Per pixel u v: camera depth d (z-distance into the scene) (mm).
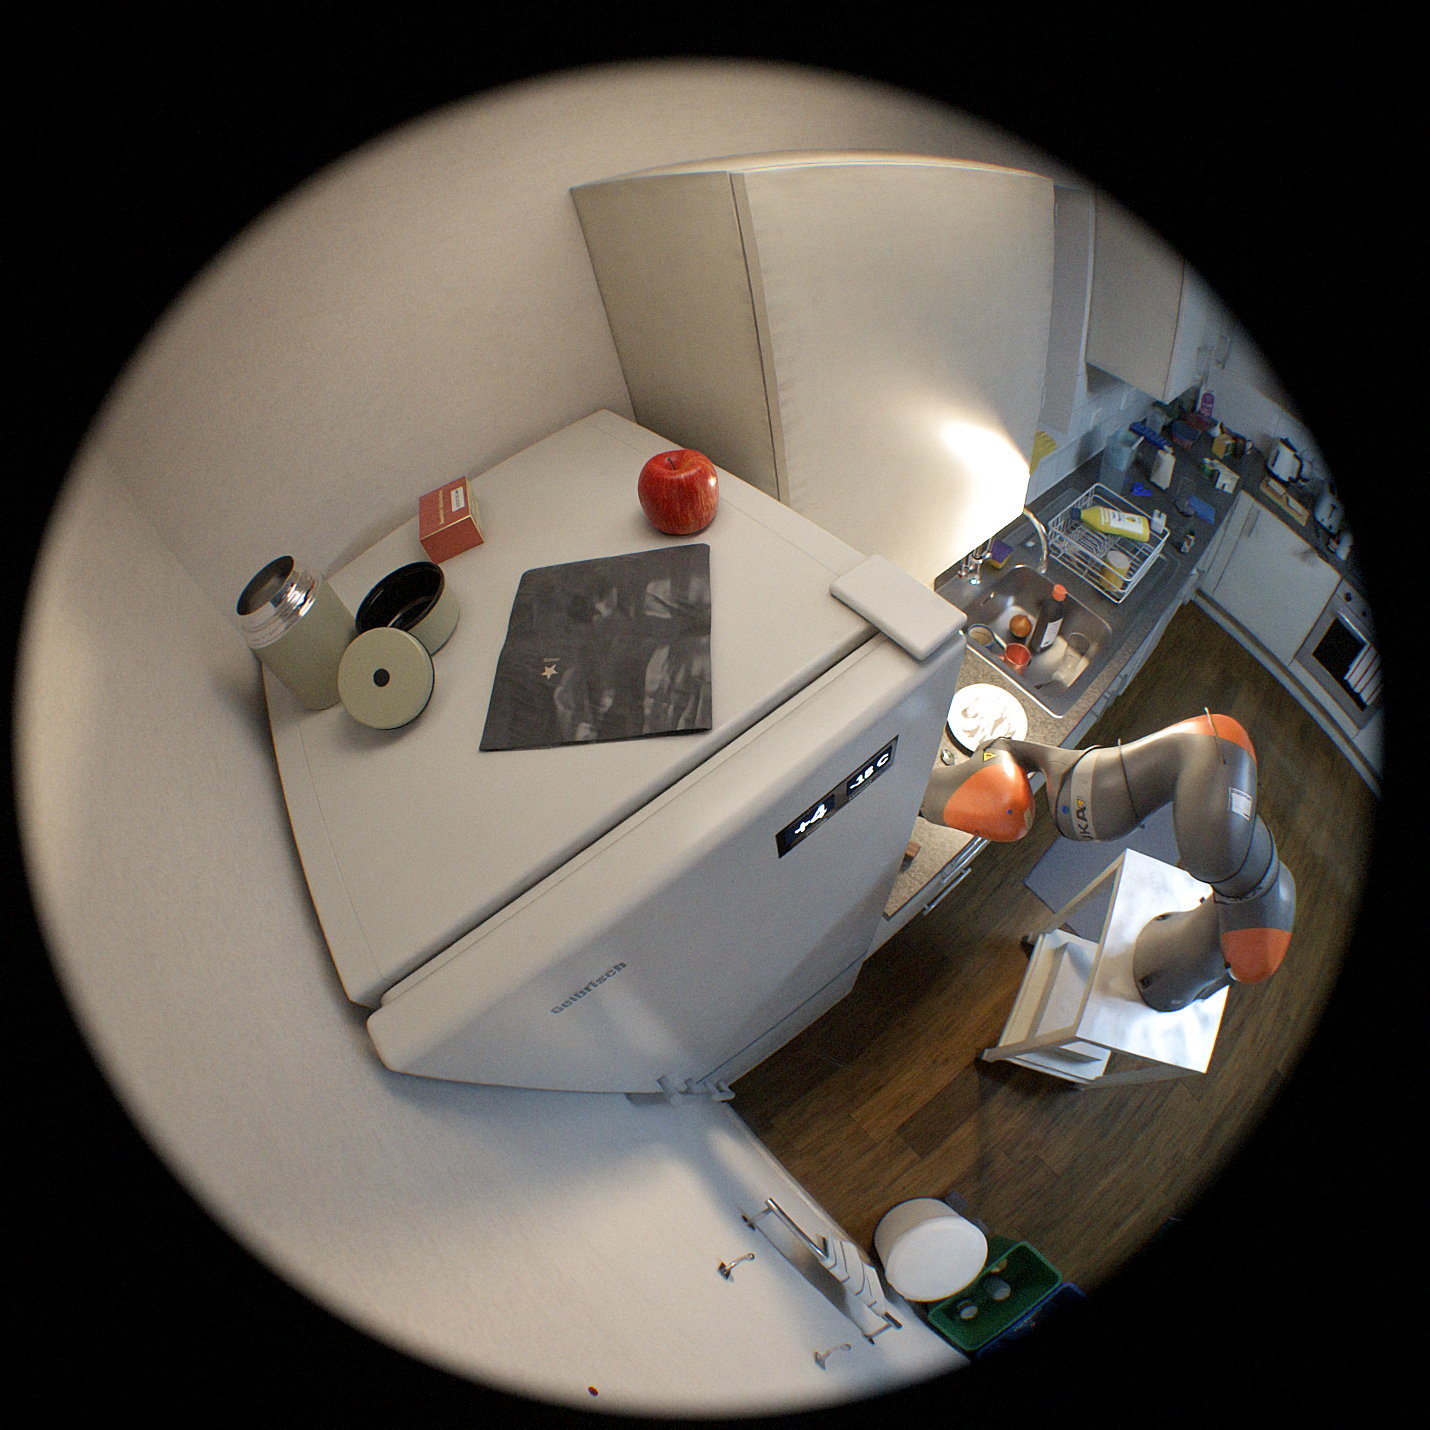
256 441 498
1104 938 1098
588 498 626
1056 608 1490
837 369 549
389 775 473
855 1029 1853
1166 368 1153
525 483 671
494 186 446
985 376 690
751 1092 1796
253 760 506
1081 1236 1211
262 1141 203
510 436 718
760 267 416
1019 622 1637
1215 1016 901
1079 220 978
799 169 347
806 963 932
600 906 391
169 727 364
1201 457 1836
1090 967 1503
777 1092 1782
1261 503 1712
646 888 395
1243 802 523
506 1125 493
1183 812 587
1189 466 1805
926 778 633
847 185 378
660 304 563
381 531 692
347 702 464
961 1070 1697
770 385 531
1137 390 1801
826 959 1034
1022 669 1515
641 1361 277
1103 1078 1328
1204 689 2224
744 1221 843
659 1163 784
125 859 235
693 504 526
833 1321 652
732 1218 818
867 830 614
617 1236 468
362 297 464
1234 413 1868
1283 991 1419
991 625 1718
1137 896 1114
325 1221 194
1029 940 1801
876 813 593
